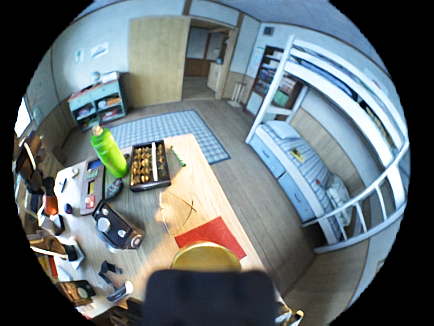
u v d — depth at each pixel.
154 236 0.255
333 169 1.201
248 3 0.507
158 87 1.886
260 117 1.399
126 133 1.477
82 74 0.707
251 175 1.412
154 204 0.313
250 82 2.362
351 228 0.518
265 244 0.897
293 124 1.782
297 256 0.790
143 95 1.856
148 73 1.550
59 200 0.167
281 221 1.072
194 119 1.952
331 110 1.009
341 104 0.454
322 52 0.347
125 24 0.500
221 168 1.397
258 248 0.868
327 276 0.294
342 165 1.028
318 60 0.441
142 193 0.324
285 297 0.422
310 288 0.323
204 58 3.847
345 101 0.404
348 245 0.368
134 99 1.814
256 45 1.657
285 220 1.083
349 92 0.357
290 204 1.228
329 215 0.691
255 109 2.233
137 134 1.500
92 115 1.453
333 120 1.034
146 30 0.815
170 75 1.794
